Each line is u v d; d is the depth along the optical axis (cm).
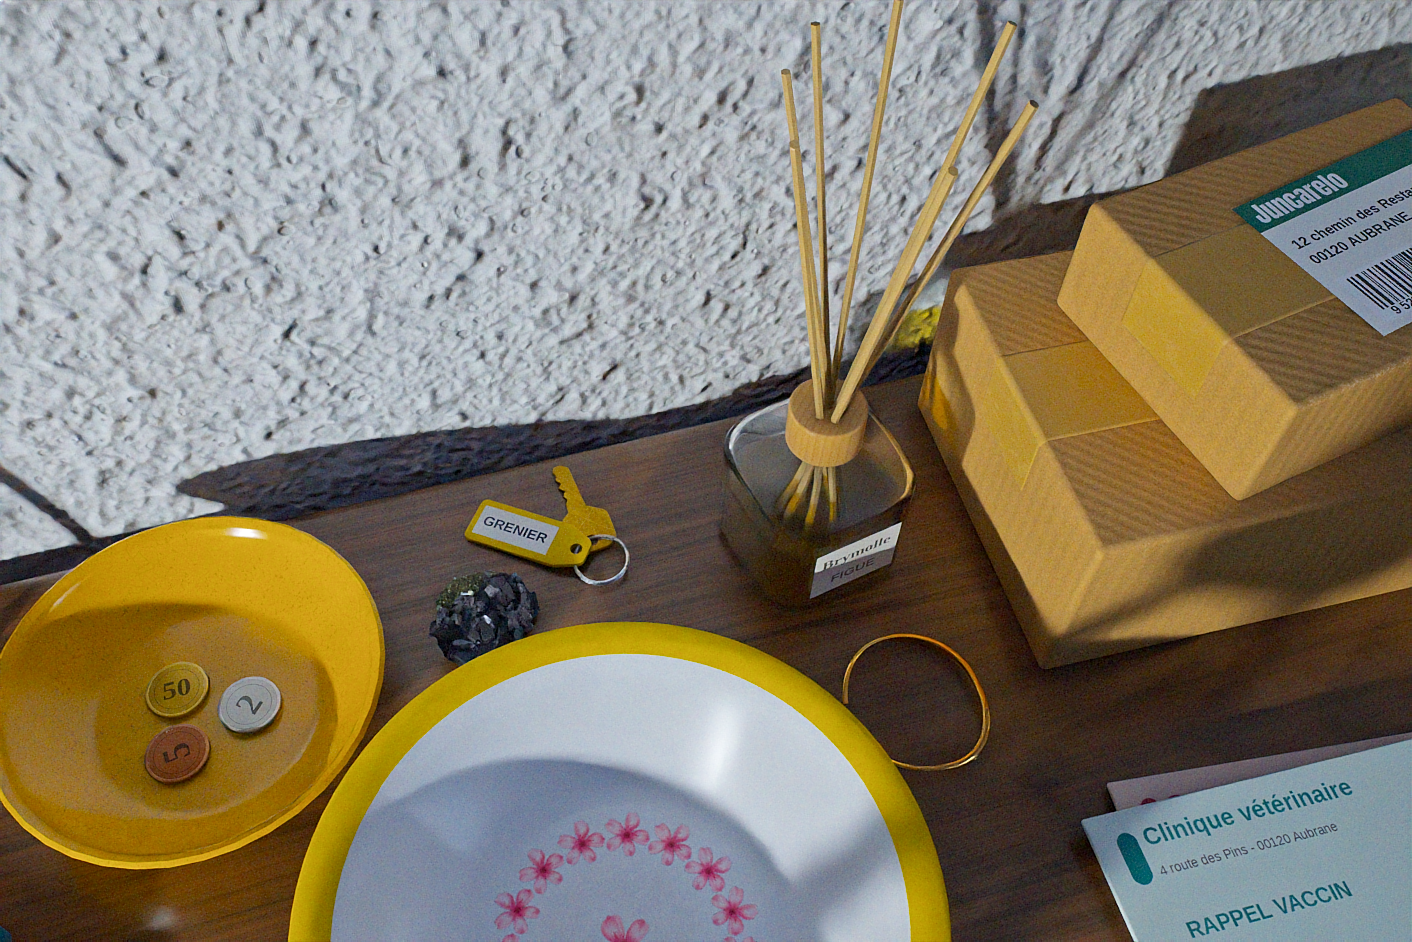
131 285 47.3
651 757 49.3
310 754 49.6
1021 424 50.7
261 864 48.2
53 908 47.1
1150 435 49.6
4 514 54.6
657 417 62.9
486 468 62.0
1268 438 44.9
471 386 57.1
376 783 45.3
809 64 48.7
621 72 46.5
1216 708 52.8
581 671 48.5
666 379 60.8
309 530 57.1
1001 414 52.4
